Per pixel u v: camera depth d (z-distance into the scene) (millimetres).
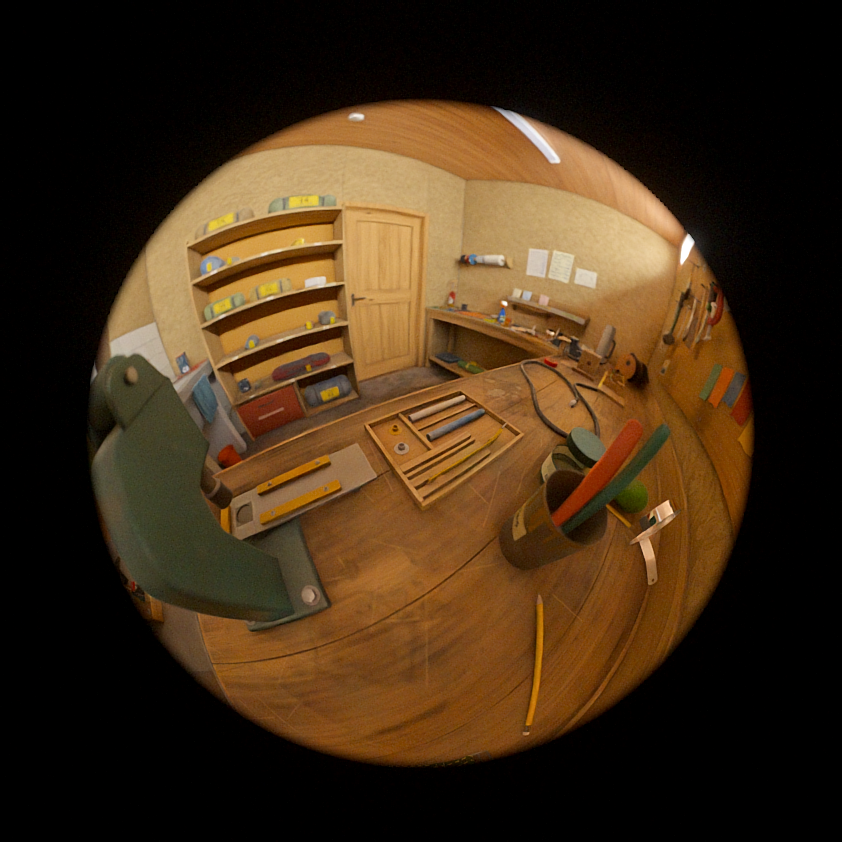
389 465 256
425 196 1018
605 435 334
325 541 175
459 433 308
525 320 1612
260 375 1415
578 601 114
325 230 921
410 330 2235
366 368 2222
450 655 96
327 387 1733
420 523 202
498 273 1552
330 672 70
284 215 522
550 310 1214
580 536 125
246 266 687
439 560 171
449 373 2518
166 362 586
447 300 2161
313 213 646
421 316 2115
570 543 94
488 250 1460
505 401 400
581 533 126
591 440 181
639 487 160
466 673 79
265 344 1073
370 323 1903
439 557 174
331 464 202
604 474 112
